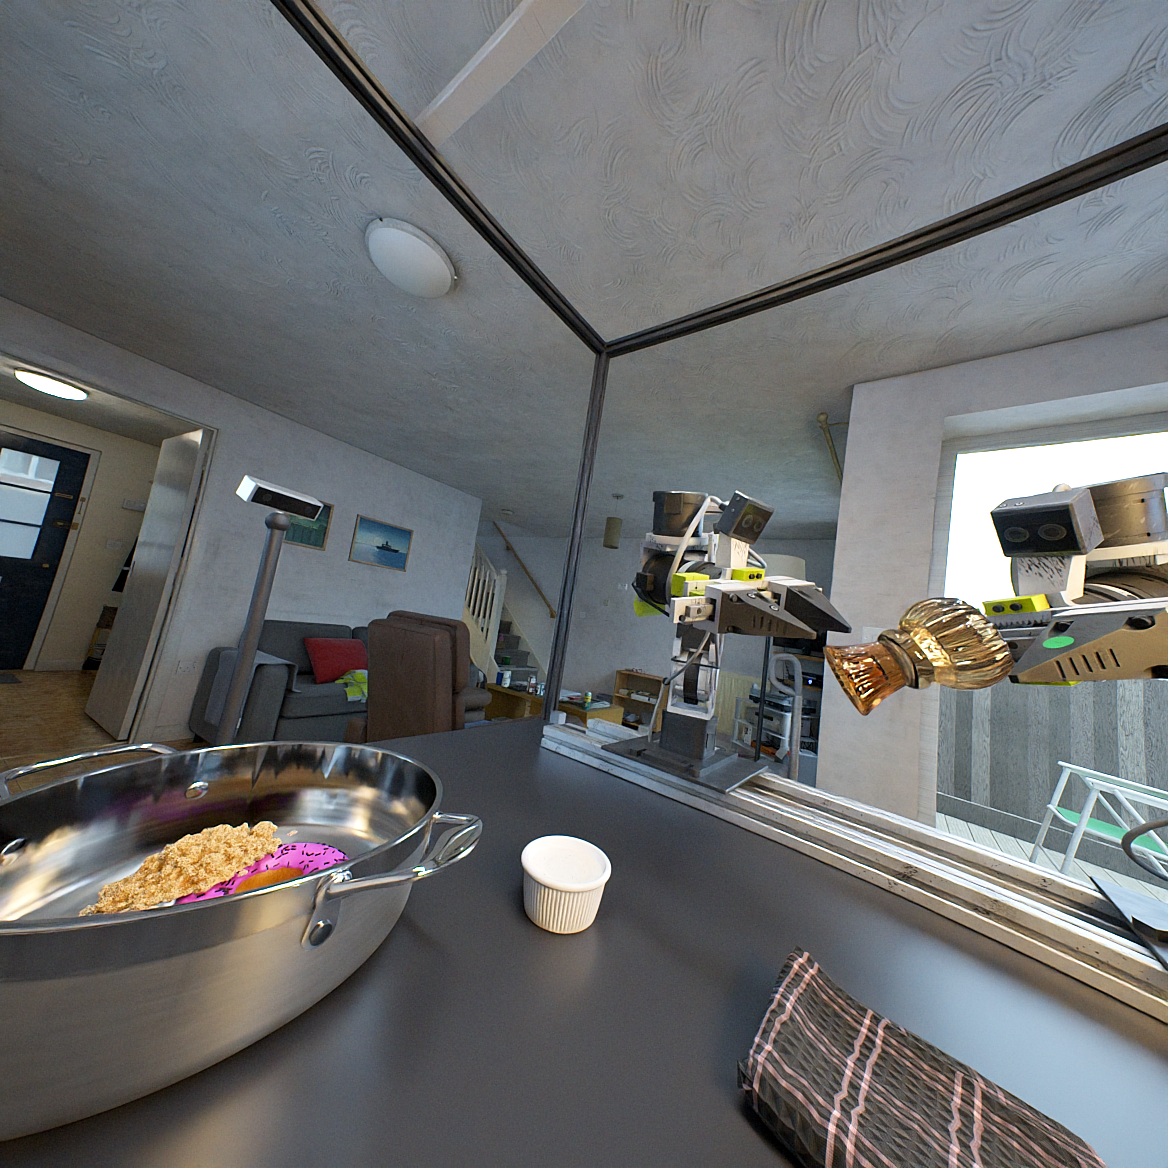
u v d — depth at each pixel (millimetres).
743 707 4534
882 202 1211
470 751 807
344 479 3708
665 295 1583
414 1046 282
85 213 1765
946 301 1487
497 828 542
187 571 2984
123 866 398
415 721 1803
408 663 1809
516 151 1206
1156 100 1028
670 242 1379
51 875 362
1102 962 475
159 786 415
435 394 2586
